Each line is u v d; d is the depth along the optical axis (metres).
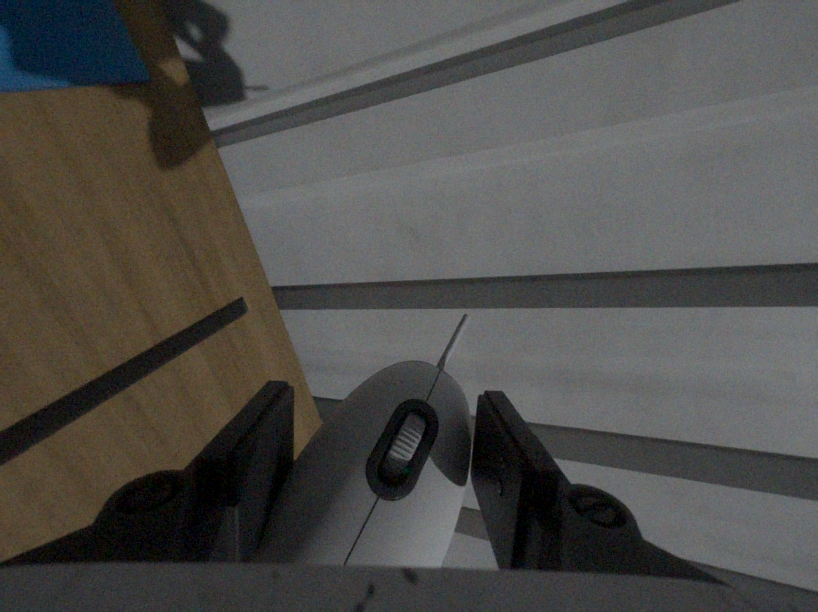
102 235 0.232
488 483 0.090
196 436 0.290
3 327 0.191
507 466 0.077
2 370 0.190
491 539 0.085
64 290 0.214
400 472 0.091
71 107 0.218
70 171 0.217
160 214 0.266
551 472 0.067
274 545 0.080
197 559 0.060
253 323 0.346
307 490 0.086
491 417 0.090
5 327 0.191
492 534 0.085
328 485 0.085
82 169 0.223
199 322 0.292
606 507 0.065
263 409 0.084
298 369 0.406
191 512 0.060
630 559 0.052
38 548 0.054
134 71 0.245
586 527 0.057
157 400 0.262
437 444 0.095
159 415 0.263
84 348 0.222
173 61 0.277
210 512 0.062
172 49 0.277
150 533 0.051
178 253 0.278
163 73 0.270
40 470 0.203
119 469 0.239
